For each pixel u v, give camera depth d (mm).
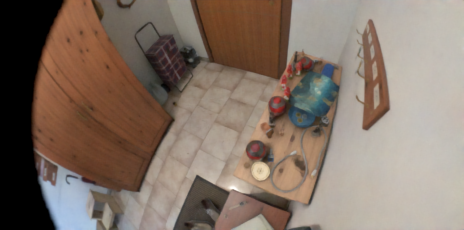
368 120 297
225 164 1401
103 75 569
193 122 1596
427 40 127
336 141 579
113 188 1006
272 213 809
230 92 1780
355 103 484
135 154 1078
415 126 151
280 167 616
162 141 1480
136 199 1131
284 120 713
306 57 781
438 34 97
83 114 452
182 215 1133
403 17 198
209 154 1439
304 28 1159
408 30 184
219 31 1471
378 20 367
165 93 1654
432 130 113
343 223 246
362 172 274
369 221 171
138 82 936
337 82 828
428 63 130
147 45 1270
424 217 77
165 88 1721
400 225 106
